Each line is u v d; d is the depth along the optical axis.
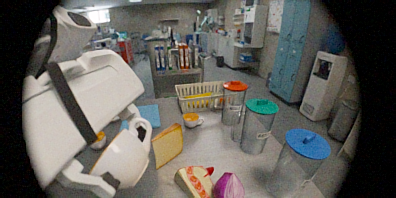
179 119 0.662
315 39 1.903
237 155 0.473
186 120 0.574
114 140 0.139
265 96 2.798
